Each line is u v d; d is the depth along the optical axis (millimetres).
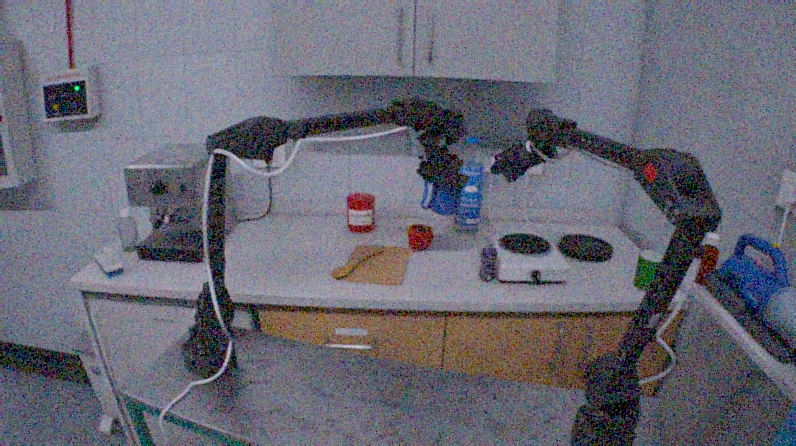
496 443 850
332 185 1703
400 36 1189
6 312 2013
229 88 1579
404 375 1047
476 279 1289
